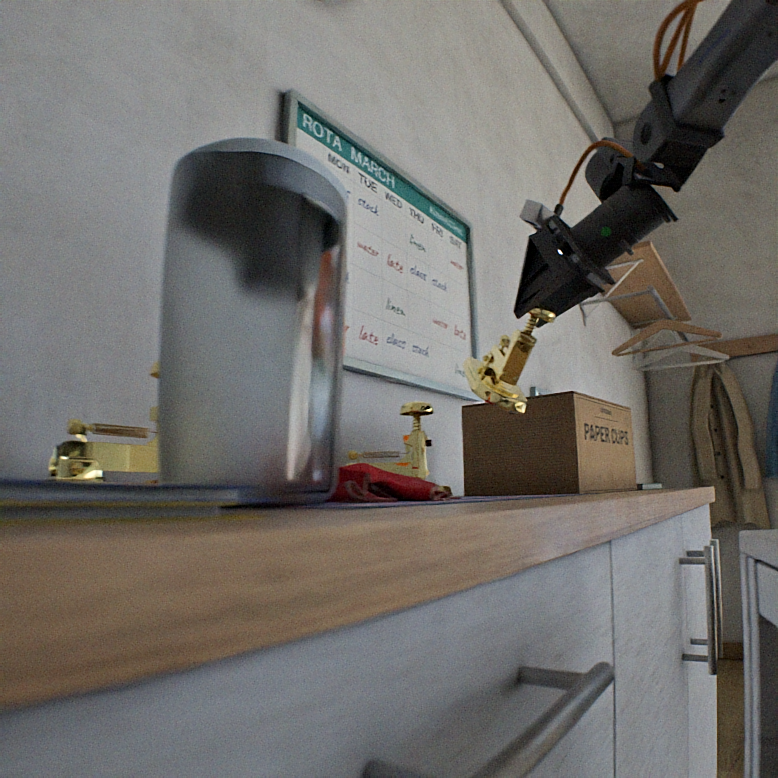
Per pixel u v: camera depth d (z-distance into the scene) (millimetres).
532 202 663
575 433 809
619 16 2492
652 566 568
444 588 206
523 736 192
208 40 760
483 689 246
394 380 1039
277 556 143
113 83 629
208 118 750
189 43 731
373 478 501
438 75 1370
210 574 126
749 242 2825
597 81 2970
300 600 147
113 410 598
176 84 708
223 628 126
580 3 2428
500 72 1760
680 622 693
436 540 206
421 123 1260
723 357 2291
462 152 1423
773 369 2688
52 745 101
